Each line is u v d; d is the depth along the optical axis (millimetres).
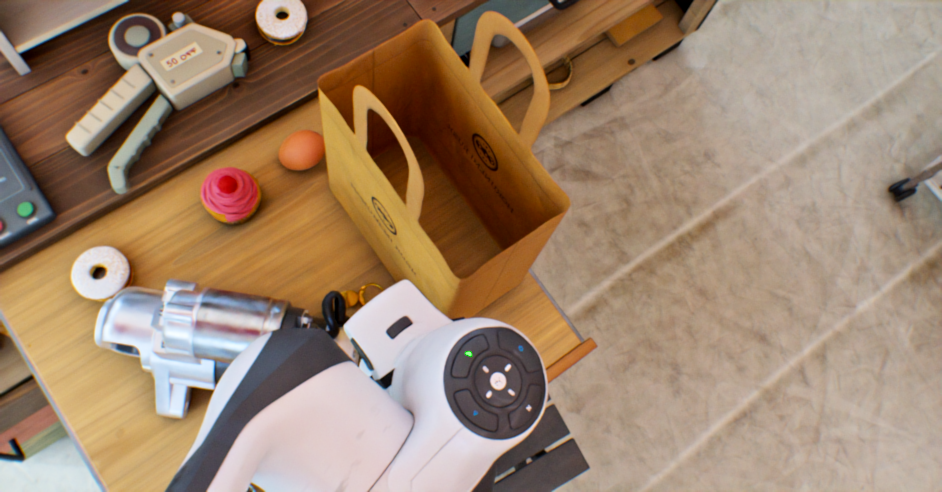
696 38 2007
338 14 1038
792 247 1858
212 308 764
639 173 1871
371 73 812
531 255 849
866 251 1874
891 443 1741
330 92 795
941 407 1779
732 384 1739
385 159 1010
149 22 962
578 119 1898
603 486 1641
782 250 1853
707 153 1908
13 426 1275
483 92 778
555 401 1683
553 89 1818
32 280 914
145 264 934
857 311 1824
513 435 501
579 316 1746
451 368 502
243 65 971
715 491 1664
